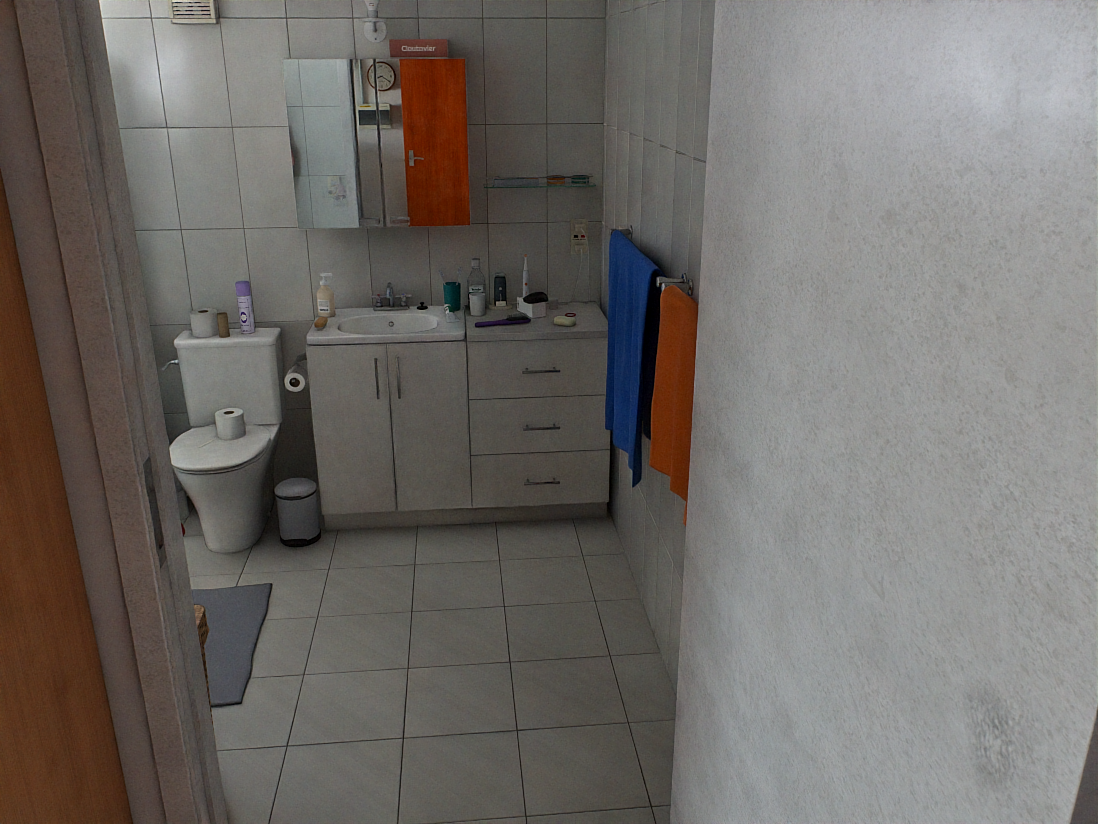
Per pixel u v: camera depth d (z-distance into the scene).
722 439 1.557
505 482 3.835
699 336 1.659
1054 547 0.733
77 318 1.563
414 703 2.843
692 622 1.799
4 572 1.443
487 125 3.783
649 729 2.727
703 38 2.283
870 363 1.023
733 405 1.492
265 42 3.597
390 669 3.005
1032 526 0.759
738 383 1.463
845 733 1.134
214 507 3.598
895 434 0.975
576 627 3.222
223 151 3.721
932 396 0.900
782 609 1.322
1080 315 0.691
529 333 3.609
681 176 2.554
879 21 0.966
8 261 1.493
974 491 0.838
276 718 2.780
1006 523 0.793
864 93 1.006
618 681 2.939
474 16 3.637
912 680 0.965
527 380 3.690
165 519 1.764
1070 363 0.704
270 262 3.891
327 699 2.862
